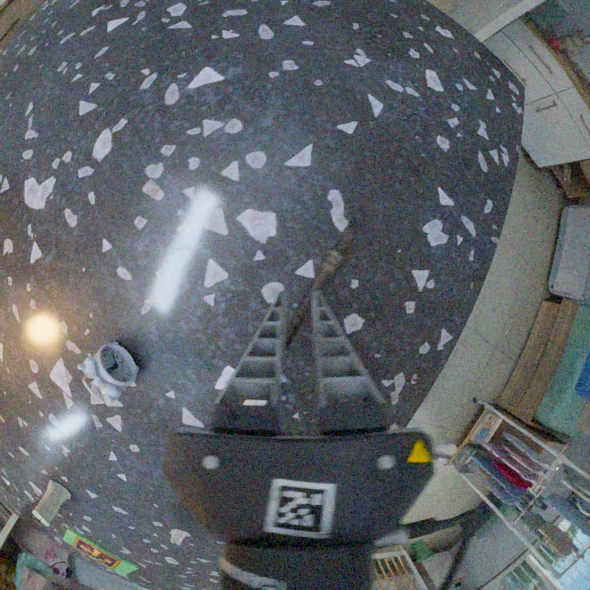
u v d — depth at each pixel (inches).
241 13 9.52
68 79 8.38
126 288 11.36
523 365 52.07
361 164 12.10
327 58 10.86
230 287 12.12
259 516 2.70
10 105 7.31
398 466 3.20
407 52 11.27
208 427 13.01
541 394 42.81
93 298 11.12
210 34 9.62
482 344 51.58
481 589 36.87
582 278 39.89
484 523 59.31
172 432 12.77
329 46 10.71
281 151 11.48
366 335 13.45
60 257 10.46
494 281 49.60
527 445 40.09
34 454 11.46
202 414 12.85
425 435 3.64
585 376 34.97
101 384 9.64
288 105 11.12
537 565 25.73
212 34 9.64
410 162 12.43
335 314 13.03
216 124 10.81
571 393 37.04
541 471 29.24
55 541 12.95
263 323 6.19
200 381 12.57
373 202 12.47
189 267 11.70
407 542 63.99
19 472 11.29
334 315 13.03
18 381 10.70
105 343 11.54
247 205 11.67
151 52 9.27
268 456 3.43
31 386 10.95
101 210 10.56
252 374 5.65
